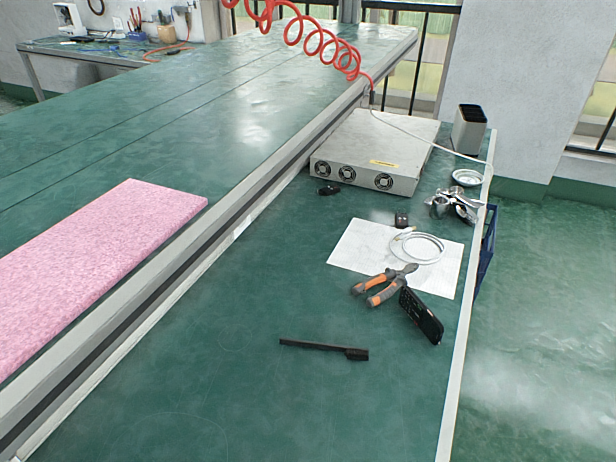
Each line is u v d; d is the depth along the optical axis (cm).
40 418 34.3
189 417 64.2
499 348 171.9
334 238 102.3
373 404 66.2
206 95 85.9
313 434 62.2
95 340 37.9
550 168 248.7
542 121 235.8
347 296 85.9
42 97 317.4
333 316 81.4
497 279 206.4
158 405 65.8
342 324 79.8
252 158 62.1
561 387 157.2
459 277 91.0
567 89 221.9
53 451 59.8
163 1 290.4
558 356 168.8
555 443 139.9
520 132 244.0
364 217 109.9
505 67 228.0
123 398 66.7
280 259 95.5
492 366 164.7
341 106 88.7
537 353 170.0
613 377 161.0
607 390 156.3
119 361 72.3
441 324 72.8
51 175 57.3
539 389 156.5
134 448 60.2
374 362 72.7
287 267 93.2
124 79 94.8
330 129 85.8
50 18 344.4
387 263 94.5
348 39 132.3
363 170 118.4
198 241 49.9
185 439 61.4
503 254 222.5
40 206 50.8
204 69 102.2
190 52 116.5
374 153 125.4
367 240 101.6
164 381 69.3
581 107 224.0
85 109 78.6
